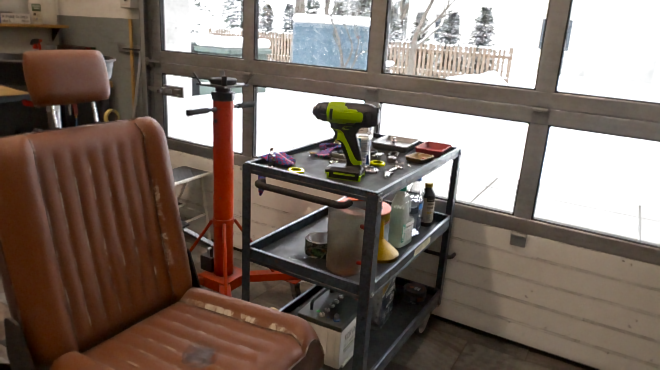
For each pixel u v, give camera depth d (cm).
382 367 178.6
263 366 124.5
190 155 303.6
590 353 207.3
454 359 213.0
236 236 298.7
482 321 229.4
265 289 260.7
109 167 139.3
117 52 325.2
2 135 332.4
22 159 116.6
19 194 116.8
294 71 251.7
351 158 159.1
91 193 134.7
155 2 290.4
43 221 120.6
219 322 145.2
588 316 204.5
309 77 248.0
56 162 126.5
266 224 284.2
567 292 206.8
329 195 257.6
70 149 129.6
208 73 281.5
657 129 177.7
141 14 291.1
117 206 141.8
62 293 125.0
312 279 162.8
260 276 244.5
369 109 152.5
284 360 128.9
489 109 206.7
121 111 336.1
